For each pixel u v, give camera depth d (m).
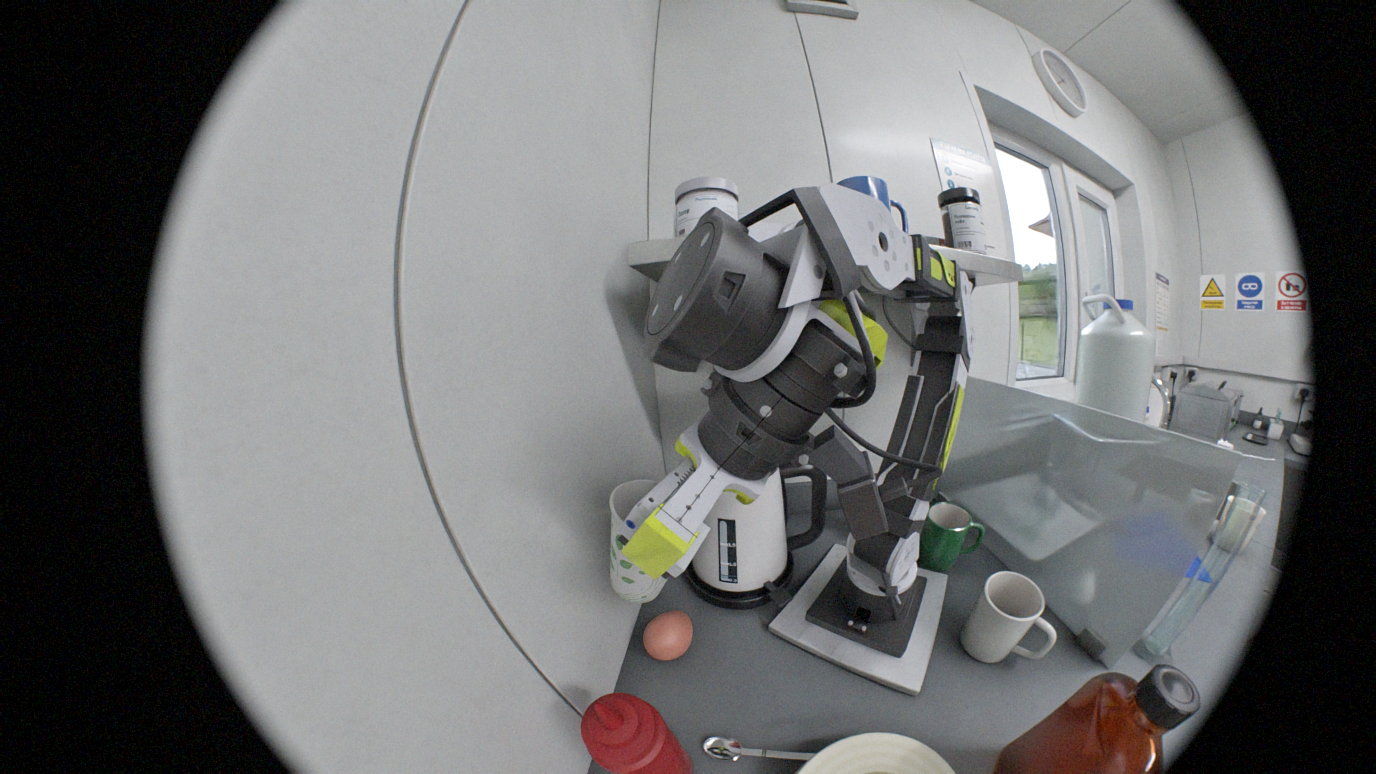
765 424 0.150
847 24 0.375
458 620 0.082
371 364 0.066
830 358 0.129
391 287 0.074
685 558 0.134
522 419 0.180
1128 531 0.185
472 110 0.089
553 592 0.173
